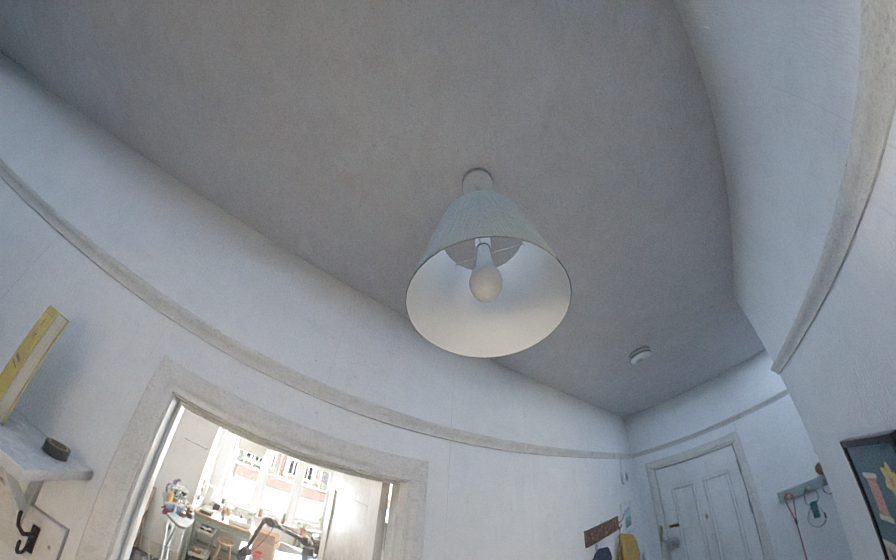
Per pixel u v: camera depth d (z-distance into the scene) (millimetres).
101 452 218
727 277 687
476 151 546
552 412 1354
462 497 759
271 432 518
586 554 913
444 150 552
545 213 639
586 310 909
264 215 714
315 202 674
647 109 404
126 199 448
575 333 1026
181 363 441
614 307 883
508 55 397
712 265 662
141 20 253
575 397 1612
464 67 423
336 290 881
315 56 408
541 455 1110
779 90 148
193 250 576
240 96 450
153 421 332
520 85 434
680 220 572
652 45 314
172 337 447
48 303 206
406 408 825
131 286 398
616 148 483
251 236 742
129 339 359
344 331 824
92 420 227
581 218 633
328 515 1004
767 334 512
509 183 593
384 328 938
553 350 1139
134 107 402
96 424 231
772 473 733
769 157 240
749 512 761
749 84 203
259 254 736
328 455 584
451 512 706
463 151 550
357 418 702
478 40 384
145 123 447
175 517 1325
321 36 381
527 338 416
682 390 1619
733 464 1029
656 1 257
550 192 594
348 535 772
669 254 666
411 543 569
